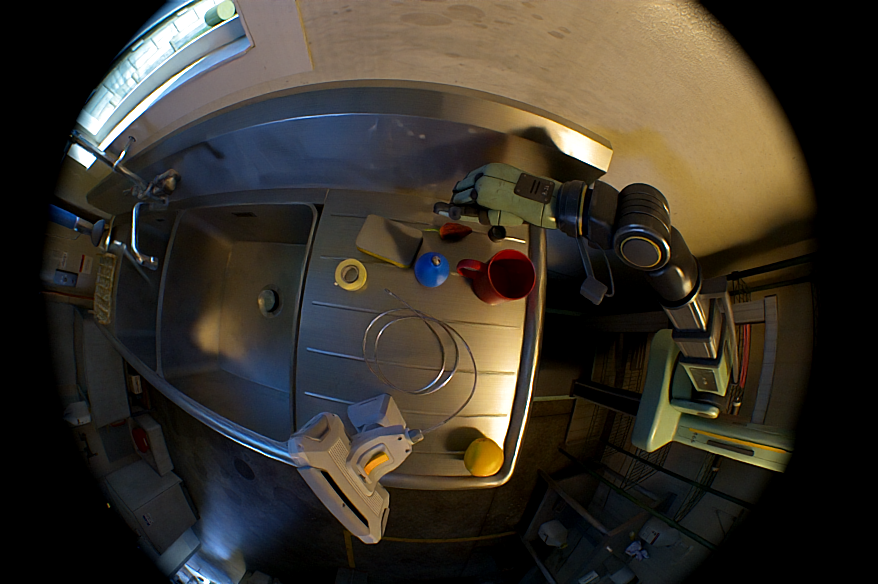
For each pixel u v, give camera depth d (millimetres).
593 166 278
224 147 262
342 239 449
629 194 174
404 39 160
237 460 1042
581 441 1283
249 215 496
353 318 433
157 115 117
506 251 379
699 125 113
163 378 338
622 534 388
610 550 337
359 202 462
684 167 210
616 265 809
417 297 450
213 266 621
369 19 124
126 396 558
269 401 565
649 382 417
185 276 475
